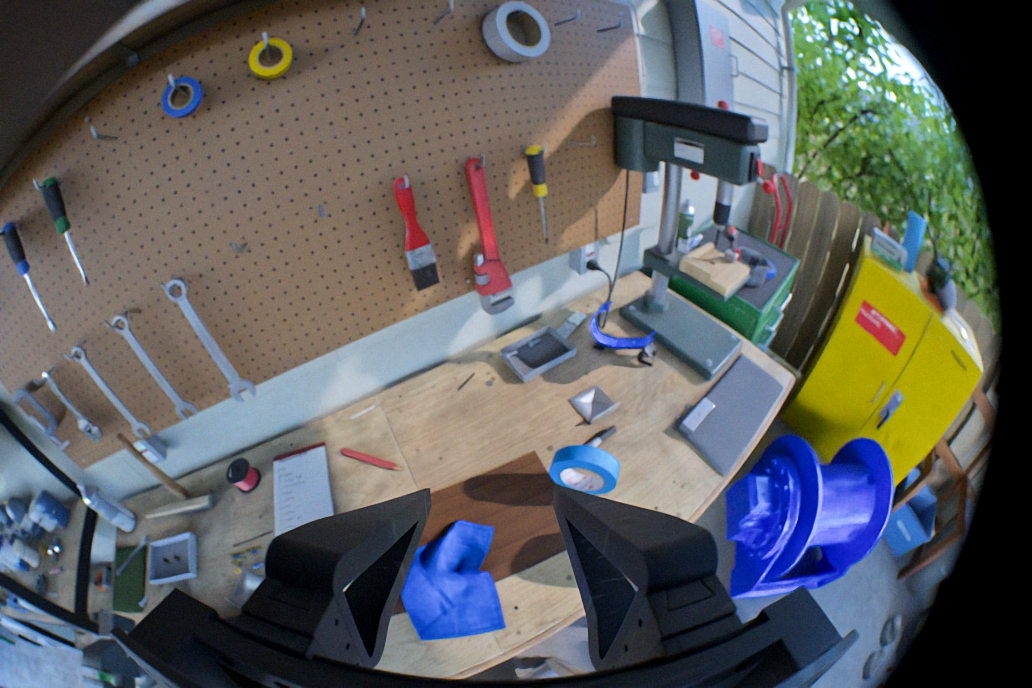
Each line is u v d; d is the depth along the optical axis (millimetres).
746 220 1351
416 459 662
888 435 398
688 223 849
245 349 595
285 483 658
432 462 649
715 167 426
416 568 467
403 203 530
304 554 62
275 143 430
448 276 698
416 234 568
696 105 390
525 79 511
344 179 509
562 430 637
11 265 256
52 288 336
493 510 540
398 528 95
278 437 814
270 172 452
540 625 367
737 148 360
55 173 252
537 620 375
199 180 405
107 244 371
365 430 746
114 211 353
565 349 802
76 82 194
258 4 311
